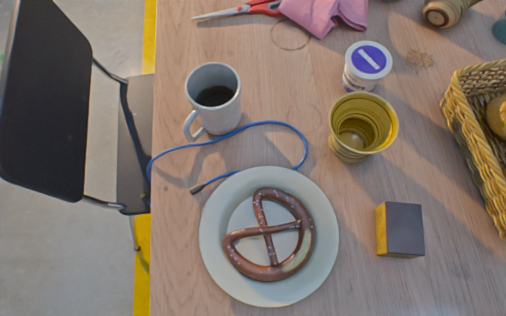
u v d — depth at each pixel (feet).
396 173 1.699
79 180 2.218
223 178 1.722
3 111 1.698
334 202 1.656
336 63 1.955
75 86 2.355
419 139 1.763
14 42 1.856
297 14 1.993
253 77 1.939
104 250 3.992
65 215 4.165
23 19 1.954
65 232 4.086
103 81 4.878
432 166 1.706
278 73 1.943
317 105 1.858
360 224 1.612
